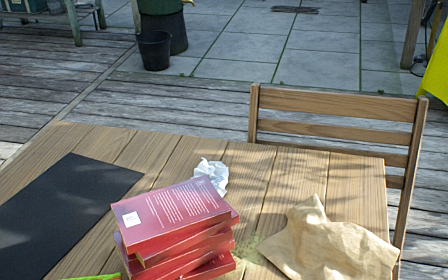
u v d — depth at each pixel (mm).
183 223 719
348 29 3933
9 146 2542
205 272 759
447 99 2570
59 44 3864
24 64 3521
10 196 1002
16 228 911
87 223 916
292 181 1014
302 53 3519
